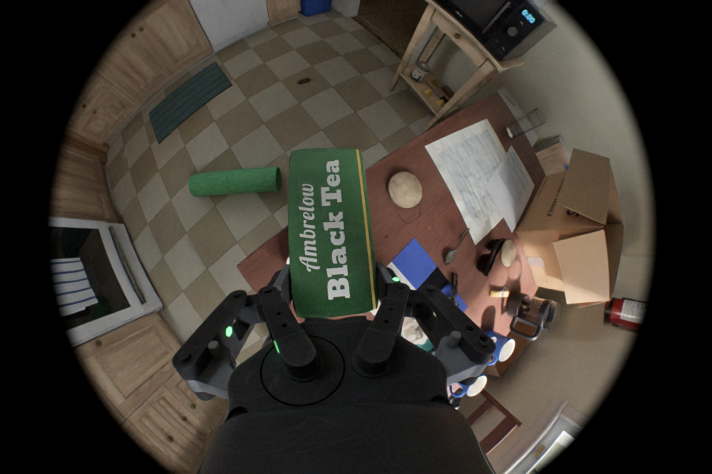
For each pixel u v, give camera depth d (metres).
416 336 0.282
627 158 0.348
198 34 0.756
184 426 0.469
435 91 1.094
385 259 0.436
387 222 0.441
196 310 0.981
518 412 0.495
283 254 0.398
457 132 0.493
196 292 0.990
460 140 0.493
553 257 0.414
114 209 0.847
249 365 0.052
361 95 1.243
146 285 0.831
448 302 0.090
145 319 0.711
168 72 0.838
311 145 1.166
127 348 0.488
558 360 0.543
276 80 1.139
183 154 1.004
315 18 1.218
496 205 0.506
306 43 1.191
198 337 0.057
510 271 0.511
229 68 1.073
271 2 0.872
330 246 0.132
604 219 0.226
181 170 1.000
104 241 0.614
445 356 0.064
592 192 0.278
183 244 0.989
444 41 0.889
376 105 1.259
